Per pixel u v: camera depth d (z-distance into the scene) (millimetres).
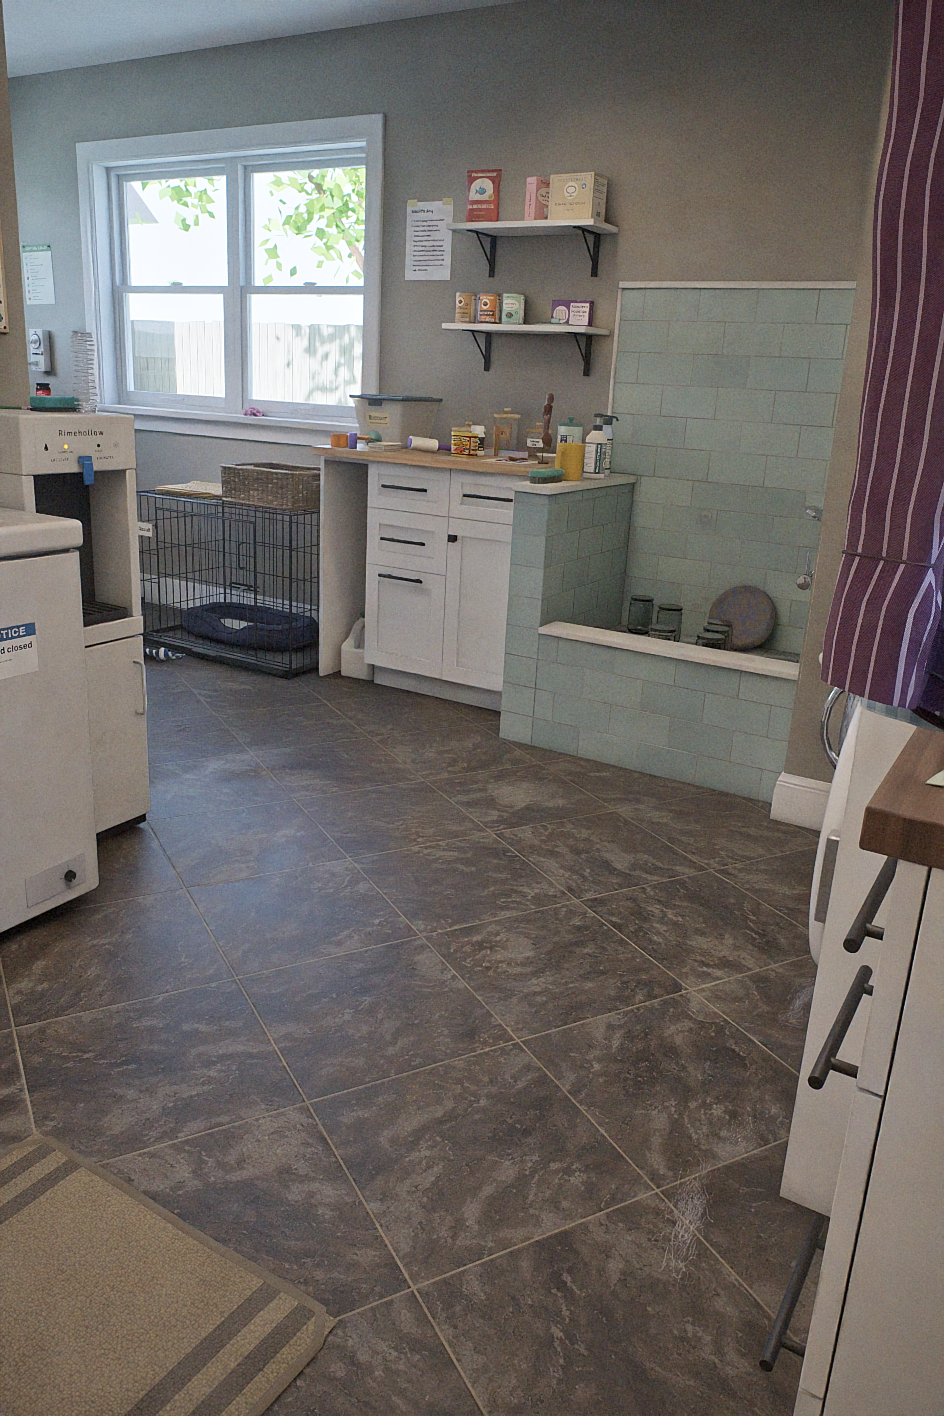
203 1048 1865
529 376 3956
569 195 3555
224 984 2061
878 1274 760
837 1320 788
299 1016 1972
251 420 4650
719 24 3338
